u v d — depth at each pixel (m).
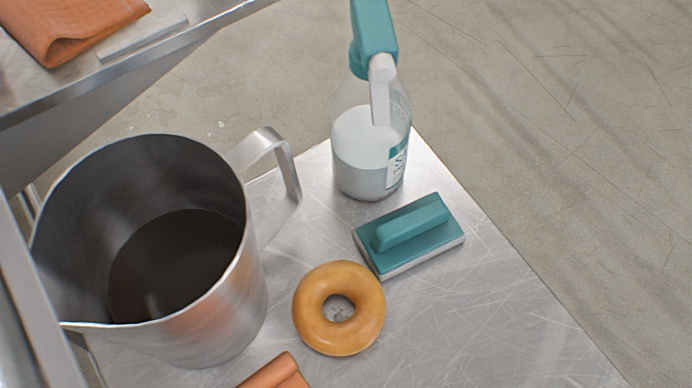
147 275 0.530
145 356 0.572
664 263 1.531
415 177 0.654
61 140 0.851
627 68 1.810
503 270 0.604
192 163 0.490
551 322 0.580
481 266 0.607
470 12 1.922
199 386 0.559
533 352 0.567
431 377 0.558
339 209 0.638
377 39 0.434
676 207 1.601
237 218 0.541
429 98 1.774
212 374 0.563
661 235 1.565
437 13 1.923
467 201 0.640
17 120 0.742
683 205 1.603
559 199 1.617
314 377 0.560
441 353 0.568
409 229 0.577
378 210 0.637
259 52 1.864
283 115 1.756
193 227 0.550
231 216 0.547
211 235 0.547
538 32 1.880
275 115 1.757
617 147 1.687
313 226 0.630
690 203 1.605
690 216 1.588
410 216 0.581
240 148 0.462
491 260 0.609
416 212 0.583
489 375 0.558
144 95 1.797
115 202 0.506
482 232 0.623
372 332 0.554
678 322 1.463
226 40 1.888
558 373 0.558
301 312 0.558
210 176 0.498
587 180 1.642
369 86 0.470
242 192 0.456
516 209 1.606
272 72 1.828
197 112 1.766
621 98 1.761
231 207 0.528
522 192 1.629
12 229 0.370
